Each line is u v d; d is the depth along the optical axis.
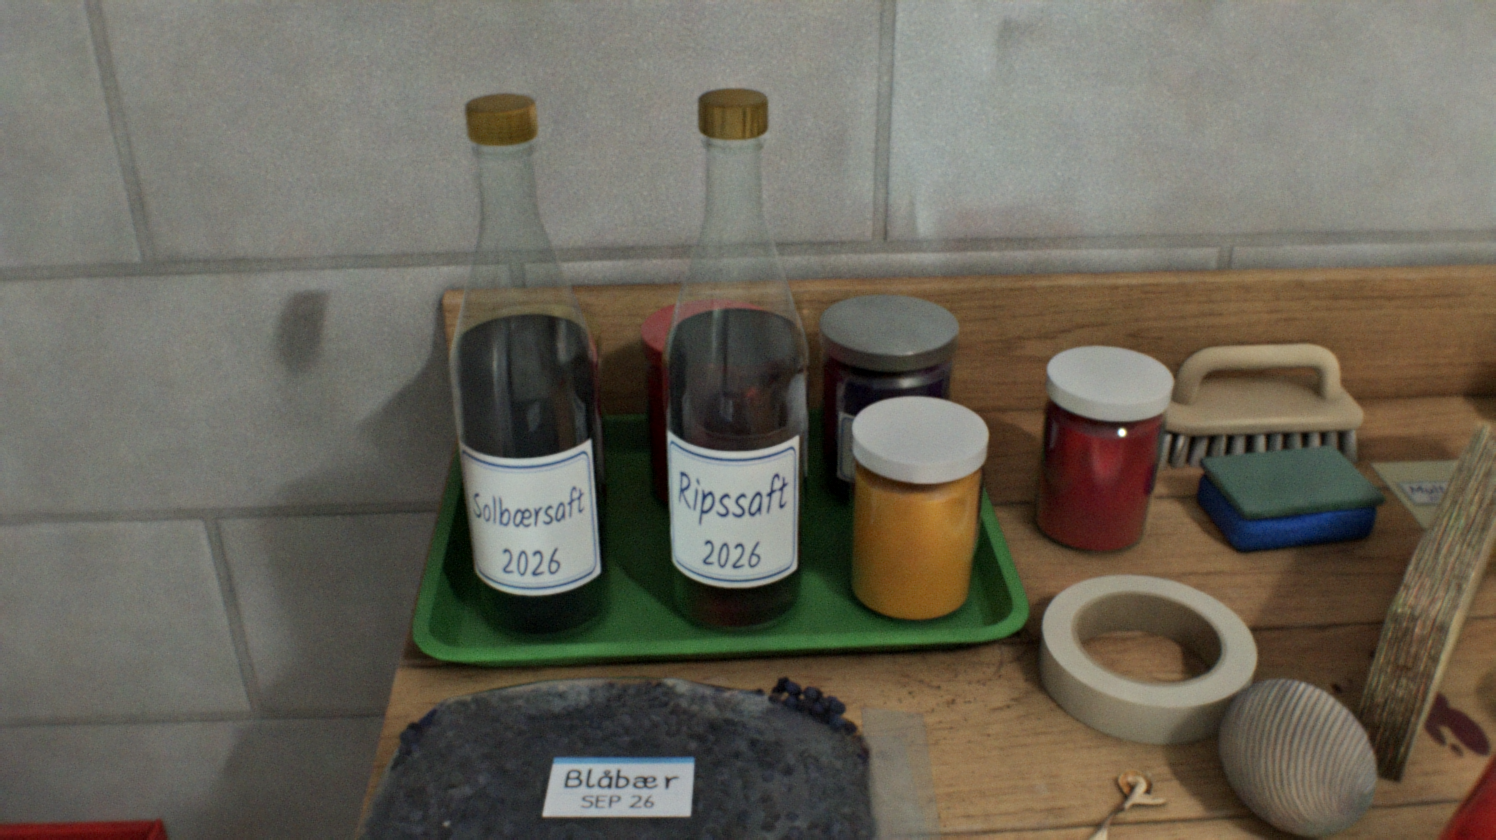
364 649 1.091
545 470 0.699
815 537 0.847
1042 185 0.930
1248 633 0.726
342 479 1.011
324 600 1.065
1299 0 0.876
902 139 0.908
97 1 0.833
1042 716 0.708
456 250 0.928
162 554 1.034
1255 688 0.645
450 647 0.724
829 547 0.837
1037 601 0.794
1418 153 0.934
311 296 0.937
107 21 0.837
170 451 0.991
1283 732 0.613
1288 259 0.969
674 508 0.739
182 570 1.043
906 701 0.719
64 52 0.844
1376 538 0.848
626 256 0.941
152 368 0.957
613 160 0.903
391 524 1.033
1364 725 0.660
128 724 1.117
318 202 0.904
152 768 1.140
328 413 0.983
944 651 0.754
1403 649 0.631
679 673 0.739
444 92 0.873
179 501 1.012
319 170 0.894
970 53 0.882
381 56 0.859
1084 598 0.754
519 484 0.701
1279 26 0.884
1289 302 0.961
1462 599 0.634
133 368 0.956
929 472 0.715
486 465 0.701
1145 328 0.965
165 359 0.954
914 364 0.813
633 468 0.918
